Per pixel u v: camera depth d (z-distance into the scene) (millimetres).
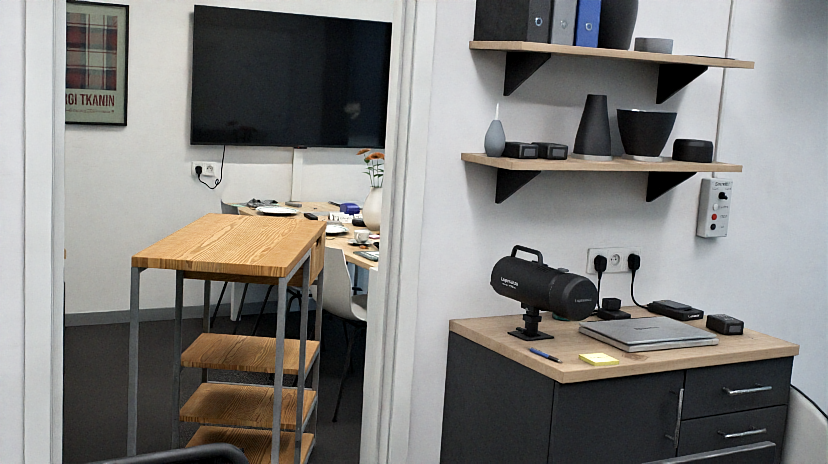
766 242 3681
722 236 3502
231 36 6201
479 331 2927
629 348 2791
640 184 3335
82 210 6001
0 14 2301
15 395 2461
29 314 2432
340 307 4749
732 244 3596
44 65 2353
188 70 6170
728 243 3585
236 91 6276
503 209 3081
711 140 3460
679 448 2853
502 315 3147
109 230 6099
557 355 2725
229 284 6537
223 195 6415
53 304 2515
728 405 2924
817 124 3708
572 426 2641
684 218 3459
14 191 2380
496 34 2817
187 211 6317
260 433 4340
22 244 2409
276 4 6374
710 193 3438
